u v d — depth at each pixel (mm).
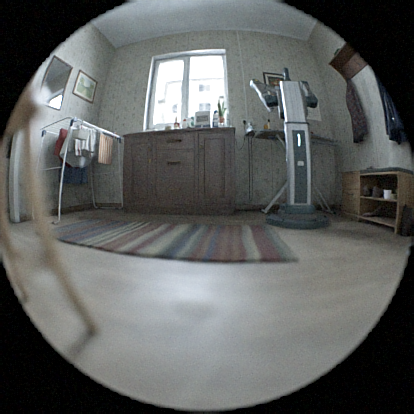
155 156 1929
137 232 1156
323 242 869
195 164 1895
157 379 182
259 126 2232
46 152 1487
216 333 317
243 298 453
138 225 1361
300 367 183
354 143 1614
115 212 2068
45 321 231
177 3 1479
